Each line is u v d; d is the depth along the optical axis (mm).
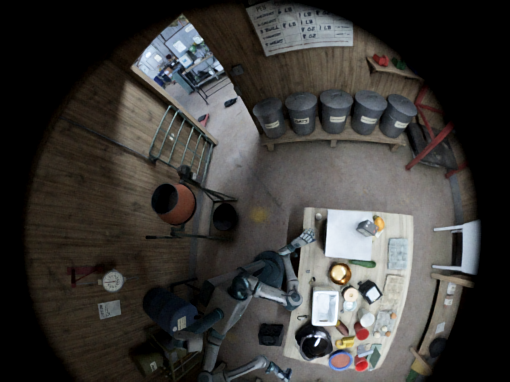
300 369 1446
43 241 454
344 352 634
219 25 454
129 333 1208
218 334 688
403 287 564
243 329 1900
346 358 619
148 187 1504
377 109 776
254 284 639
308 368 1403
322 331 703
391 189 1232
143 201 1467
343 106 935
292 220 1779
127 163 1185
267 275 1689
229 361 1933
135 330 1298
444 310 564
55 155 448
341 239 600
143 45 467
